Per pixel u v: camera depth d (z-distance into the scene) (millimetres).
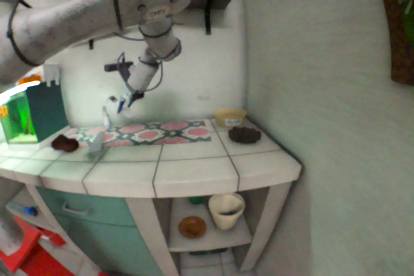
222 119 659
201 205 713
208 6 604
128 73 538
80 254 526
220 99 804
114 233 452
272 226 483
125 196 359
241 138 517
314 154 337
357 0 123
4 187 475
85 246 497
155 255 502
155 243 467
